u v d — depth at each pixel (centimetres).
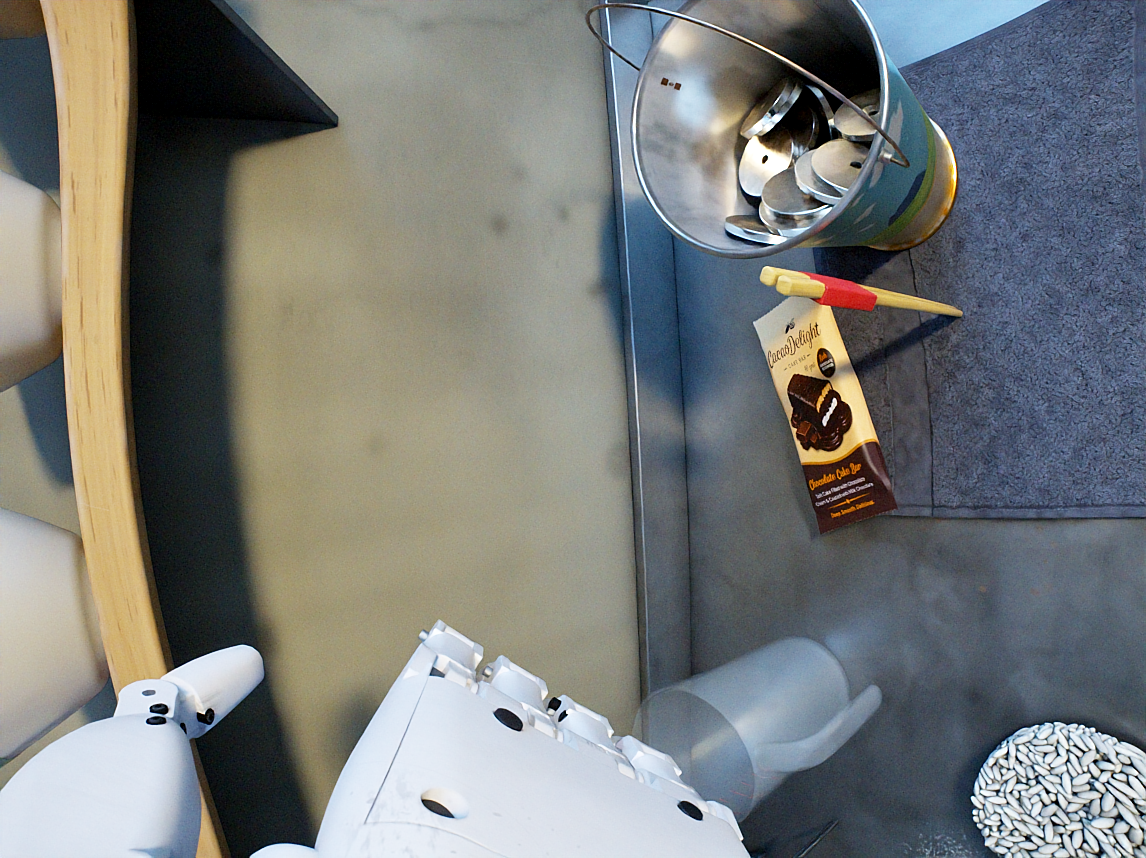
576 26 52.2
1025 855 33.0
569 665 53.3
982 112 33.9
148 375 32.5
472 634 47.3
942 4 34.6
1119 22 27.6
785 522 51.5
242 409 36.5
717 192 37.7
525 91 49.1
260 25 34.7
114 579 16.1
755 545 54.1
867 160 24.4
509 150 48.4
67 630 19.3
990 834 35.1
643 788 10.8
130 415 23.4
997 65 32.4
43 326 19.2
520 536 50.0
